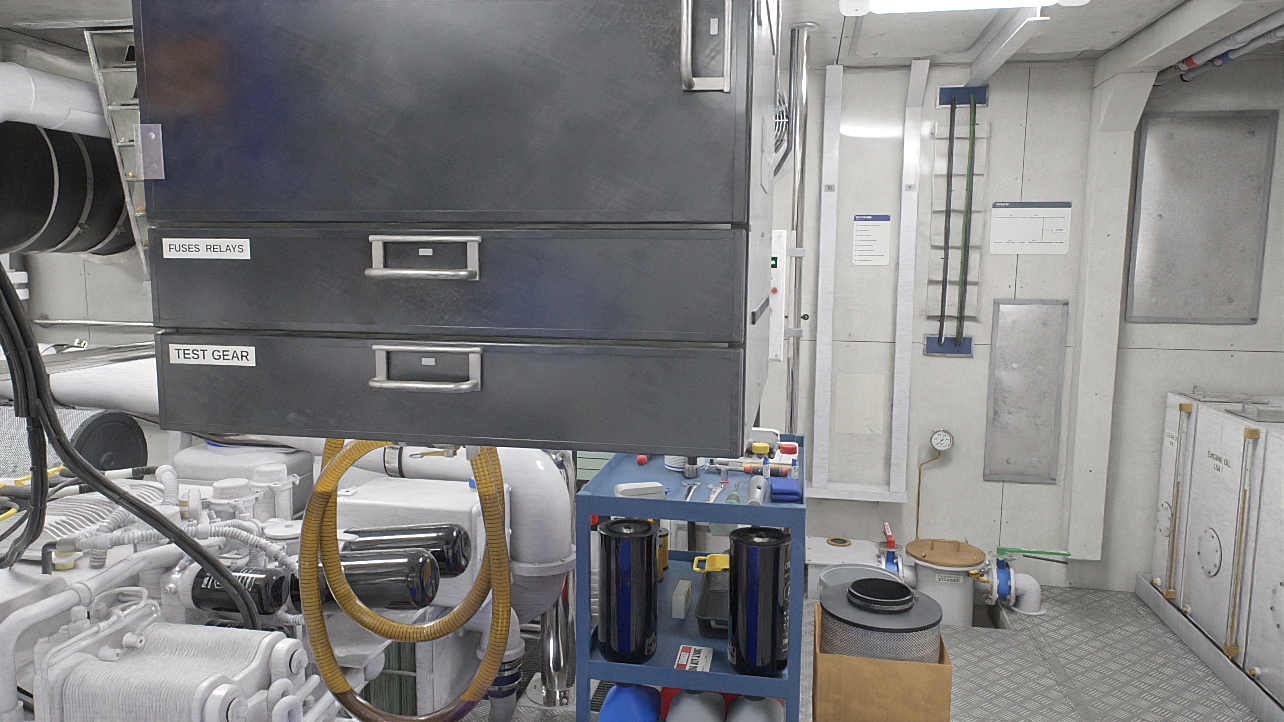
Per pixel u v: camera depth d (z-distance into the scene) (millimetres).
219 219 837
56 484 2161
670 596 2342
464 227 813
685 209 754
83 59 3685
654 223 763
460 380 813
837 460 3922
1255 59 3425
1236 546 3018
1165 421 3628
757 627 1849
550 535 2503
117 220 4205
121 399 2728
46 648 1572
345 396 837
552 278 784
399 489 2406
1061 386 3695
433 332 811
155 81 833
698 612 2115
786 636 1879
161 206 848
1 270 1673
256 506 2330
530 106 768
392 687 2332
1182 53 2929
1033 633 3338
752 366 883
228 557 2158
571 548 2630
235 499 2155
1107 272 3514
